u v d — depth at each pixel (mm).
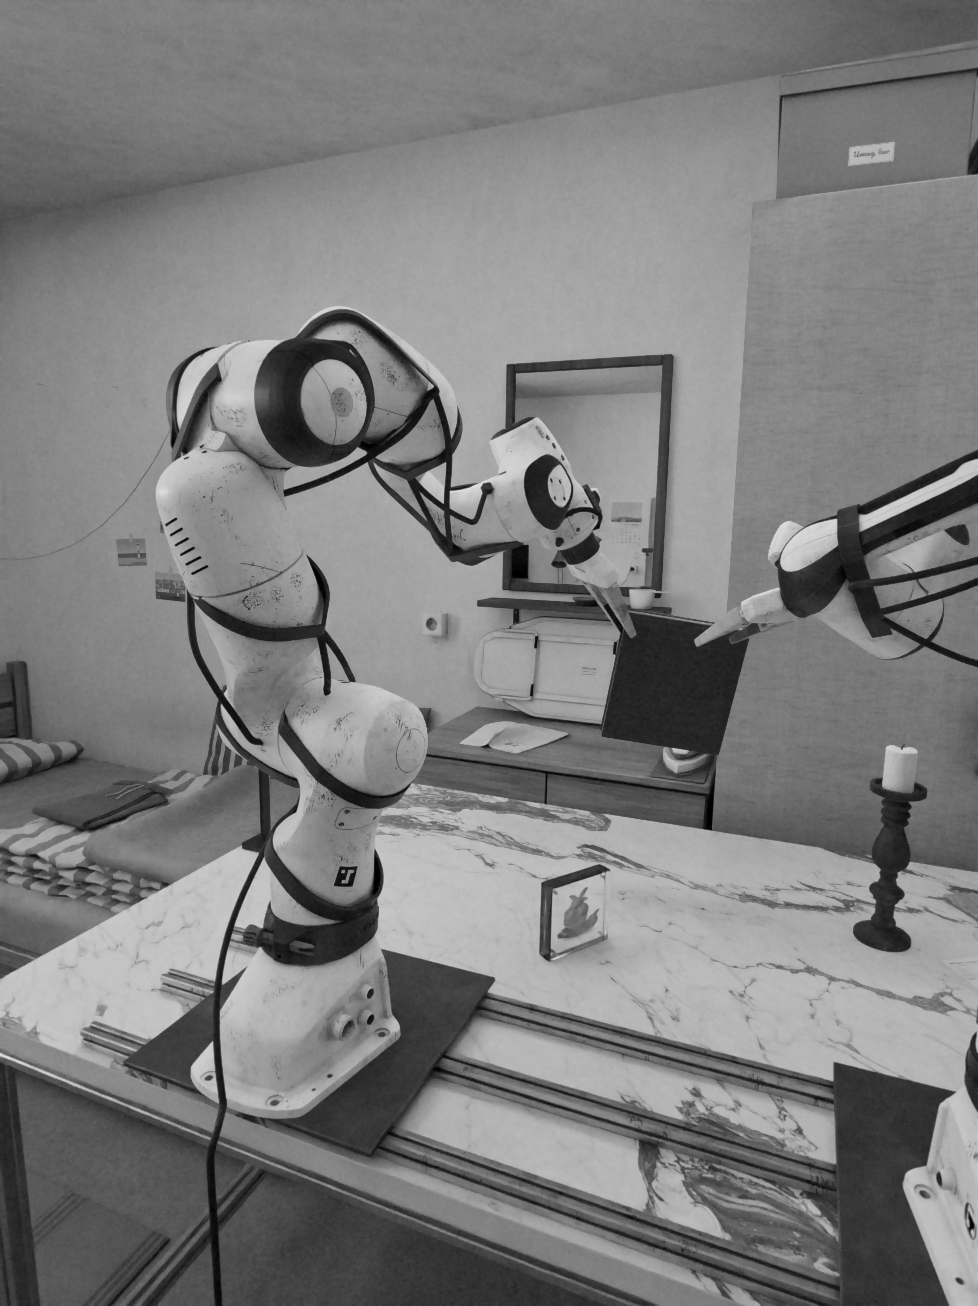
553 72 1861
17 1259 965
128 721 2981
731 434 2009
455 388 2278
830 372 1381
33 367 2903
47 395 2896
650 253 2019
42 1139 1748
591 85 1914
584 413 2133
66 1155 1706
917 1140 699
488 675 2303
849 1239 600
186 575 669
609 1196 667
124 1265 1449
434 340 2281
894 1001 951
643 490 2103
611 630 2173
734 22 1659
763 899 1210
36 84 1941
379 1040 811
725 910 1173
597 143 2028
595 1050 855
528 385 2181
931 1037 884
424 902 1182
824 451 1403
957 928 1129
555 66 1836
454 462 2313
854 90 1376
